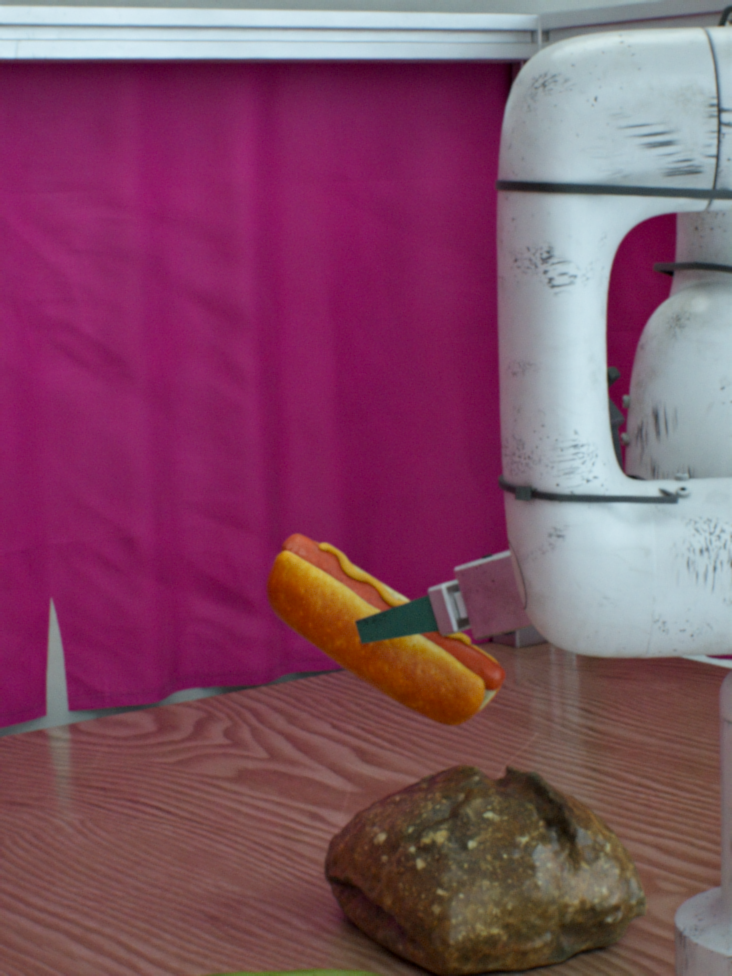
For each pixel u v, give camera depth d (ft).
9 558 5.781
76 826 4.908
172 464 6.058
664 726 5.603
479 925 3.855
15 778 5.318
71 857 4.685
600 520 3.200
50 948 4.134
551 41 6.348
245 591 6.170
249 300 6.073
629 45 3.155
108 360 5.888
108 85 5.798
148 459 5.958
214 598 6.169
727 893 3.386
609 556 3.201
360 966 3.989
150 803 5.069
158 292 5.955
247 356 6.087
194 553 6.136
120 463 5.930
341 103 6.230
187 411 6.072
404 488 6.523
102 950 4.115
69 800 5.115
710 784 5.071
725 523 3.227
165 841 4.776
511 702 5.906
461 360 6.538
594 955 4.004
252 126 6.033
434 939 3.860
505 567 3.905
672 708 5.783
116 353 5.891
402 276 6.435
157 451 5.989
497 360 6.604
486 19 6.260
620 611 3.218
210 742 5.595
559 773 5.205
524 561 3.261
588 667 6.284
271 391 6.173
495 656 6.464
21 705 5.852
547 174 3.130
